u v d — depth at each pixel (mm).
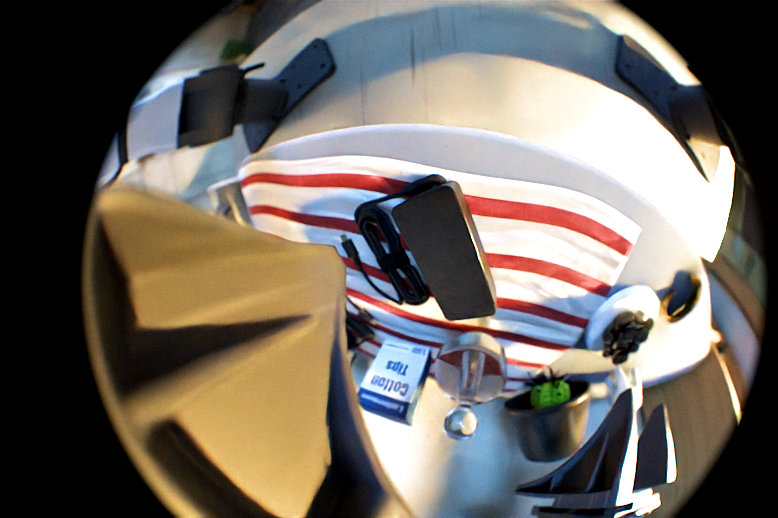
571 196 102
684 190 59
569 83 72
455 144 109
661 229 77
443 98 118
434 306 201
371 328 261
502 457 262
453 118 128
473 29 62
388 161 126
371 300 225
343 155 131
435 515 170
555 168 97
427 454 273
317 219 177
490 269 155
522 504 169
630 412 58
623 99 53
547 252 133
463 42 75
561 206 109
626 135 75
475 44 74
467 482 225
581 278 134
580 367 198
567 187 101
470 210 134
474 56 84
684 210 70
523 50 66
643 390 276
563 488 60
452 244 123
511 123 117
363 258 190
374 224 163
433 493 208
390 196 136
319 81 112
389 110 134
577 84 69
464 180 122
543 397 181
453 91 112
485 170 114
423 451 277
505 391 274
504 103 107
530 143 95
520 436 166
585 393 141
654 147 62
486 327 199
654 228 81
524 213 122
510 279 158
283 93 112
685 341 104
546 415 144
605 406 310
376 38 80
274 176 155
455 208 108
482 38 68
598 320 139
